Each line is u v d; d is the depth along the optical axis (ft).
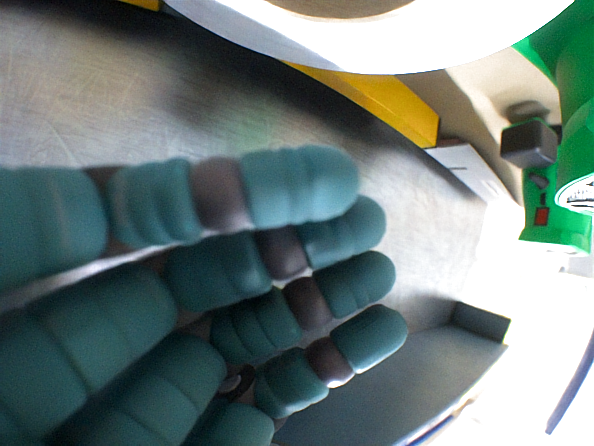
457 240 1.552
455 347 1.206
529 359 13.549
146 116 0.574
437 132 0.870
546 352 12.598
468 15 0.165
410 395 0.690
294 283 0.172
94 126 0.507
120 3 0.450
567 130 0.209
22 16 0.319
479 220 1.757
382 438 0.465
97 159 0.527
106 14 0.441
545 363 12.281
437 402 0.645
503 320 1.378
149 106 0.572
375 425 0.520
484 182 1.210
